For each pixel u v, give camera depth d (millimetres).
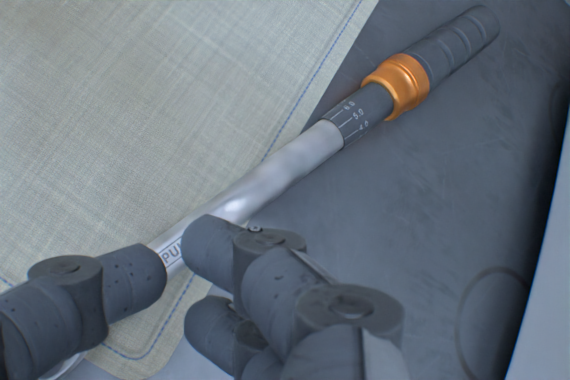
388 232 235
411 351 228
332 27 242
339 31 243
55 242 171
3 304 86
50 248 170
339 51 240
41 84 180
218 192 201
